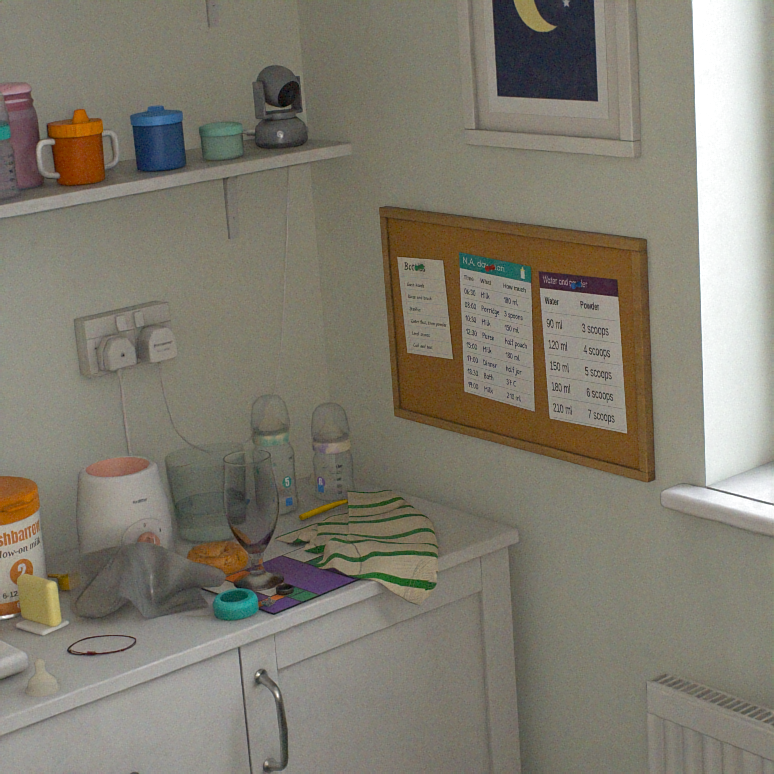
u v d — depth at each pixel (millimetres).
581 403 2497
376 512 2733
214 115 2750
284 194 2856
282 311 2889
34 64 2546
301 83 2844
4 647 2262
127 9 2626
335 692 2485
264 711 2400
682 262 2316
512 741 2714
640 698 2558
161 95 2685
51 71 2564
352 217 2825
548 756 2745
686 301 2325
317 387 2959
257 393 2883
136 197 2685
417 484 2847
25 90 2419
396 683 2555
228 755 2372
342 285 2884
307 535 2630
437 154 2637
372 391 2884
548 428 2562
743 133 2309
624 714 2591
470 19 2501
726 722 2330
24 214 2351
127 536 2526
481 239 2583
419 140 2661
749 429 2410
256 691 2386
